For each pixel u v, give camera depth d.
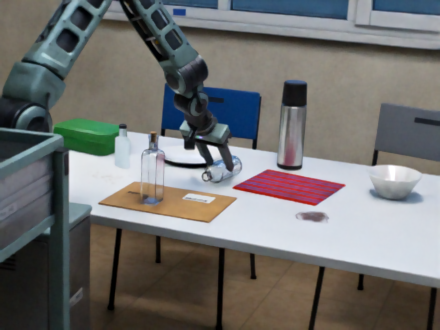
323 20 3.438
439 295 3.346
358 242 1.858
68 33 1.794
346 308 3.185
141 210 1.988
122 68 3.807
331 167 2.467
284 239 1.854
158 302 3.155
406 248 1.836
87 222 1.849
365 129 3.457
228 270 3.493
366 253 1.795
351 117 3.467
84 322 1.900
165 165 2.398
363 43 3.375
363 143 3.474
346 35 3.343
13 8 3.945
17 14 3.944
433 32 3.287
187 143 2.064
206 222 1.935
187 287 3.303
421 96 3.340
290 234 1.887
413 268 1.724
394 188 2.146
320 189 2.229
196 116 2.055
